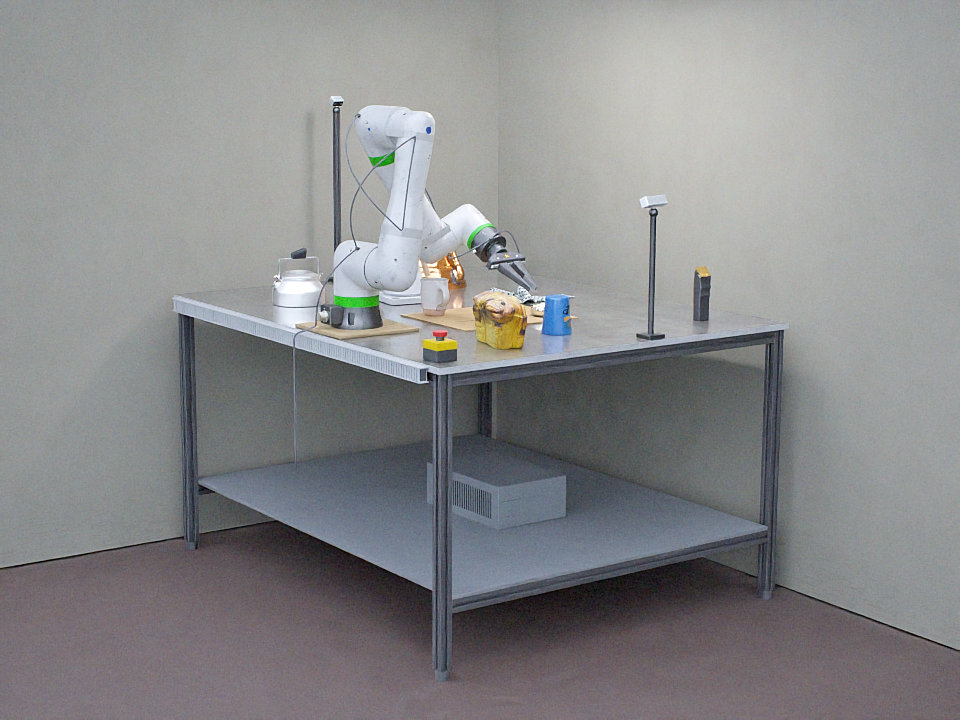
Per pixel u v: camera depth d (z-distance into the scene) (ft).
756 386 18.798
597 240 20.749
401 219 16.715
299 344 17.252
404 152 16.712
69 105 18.918
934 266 16.661
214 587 18.731
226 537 20.545
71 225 19.135
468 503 18.451
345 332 17.066
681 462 19.916
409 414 22.030
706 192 19.133
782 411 18.515
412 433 22.099
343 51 20.716
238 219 20.269
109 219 19.373
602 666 16.489
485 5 21.750
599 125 20.507
